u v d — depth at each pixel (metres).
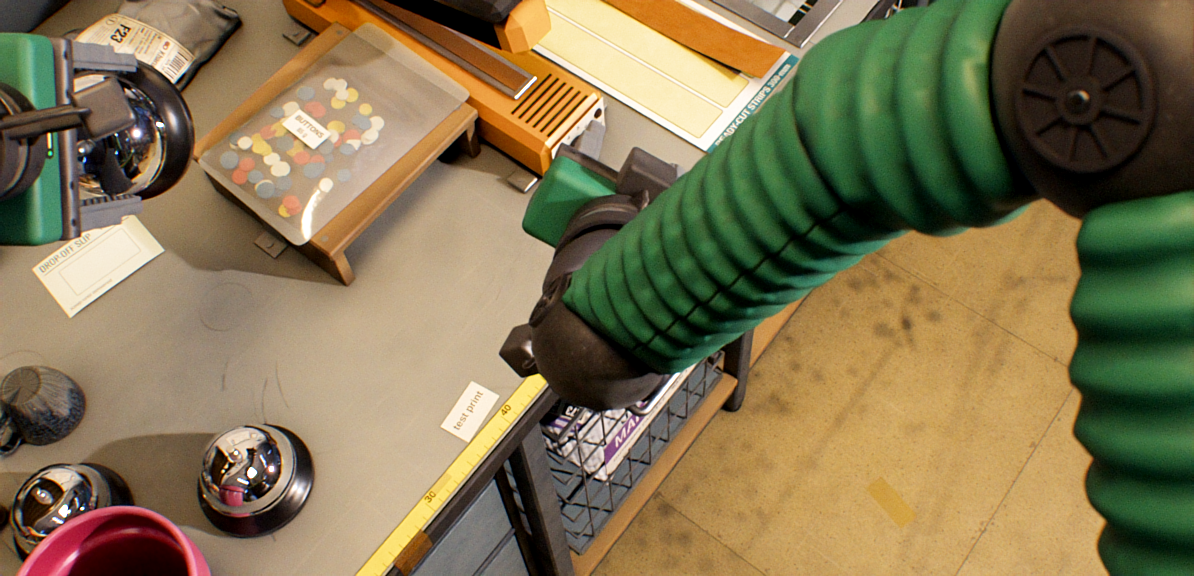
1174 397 0.310
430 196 1.137
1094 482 0.351
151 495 0.995
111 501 0.966
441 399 1.027
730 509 1.854
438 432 1.012
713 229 0.448
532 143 1.095
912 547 1.810
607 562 1.820
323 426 1.019
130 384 1.049
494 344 1.052
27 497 0.936
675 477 1.885
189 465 1.007
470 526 1.255
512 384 1.031
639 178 0.678
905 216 0.381
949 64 0.346
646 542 1.833
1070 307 0.332
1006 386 1.937
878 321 2.009
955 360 1.965
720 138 1.152
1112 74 0.298
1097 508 0.347
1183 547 0.321
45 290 1.103
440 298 1.079
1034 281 2.034
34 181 0.609
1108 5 0.299
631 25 1.231
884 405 1.930
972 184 0.354
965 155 0.346
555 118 1.101
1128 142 0.298
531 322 0.570
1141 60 0.290
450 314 1.070
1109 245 0.312
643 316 0.502
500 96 1.118
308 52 1.150
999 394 1.931
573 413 1.712
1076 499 1.836
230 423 1.025
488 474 1.008
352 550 0.962
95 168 0.741
